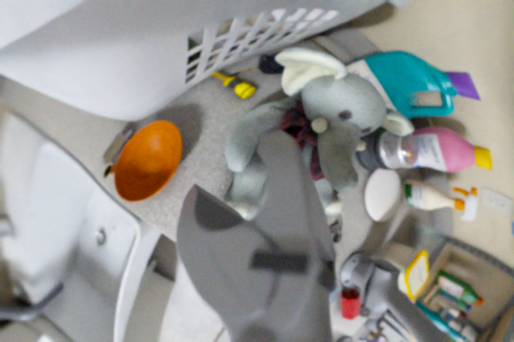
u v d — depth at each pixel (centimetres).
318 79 8.0
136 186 13.0
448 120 19.6
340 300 50.4
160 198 17.7
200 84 9.0
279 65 10.9
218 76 9.0
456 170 23.1
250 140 15.6
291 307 6.1
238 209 21.4
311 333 7.9
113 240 30.2
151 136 9.9
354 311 47.4
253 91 14.2
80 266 17.6
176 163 14.6
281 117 13.9
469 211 28.3
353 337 259.1
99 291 30.0
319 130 11.7
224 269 7.0
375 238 45.6
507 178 16.9
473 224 42.4
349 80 7.4
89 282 24.4
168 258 86.9
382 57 6.6
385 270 35.0
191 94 9.8
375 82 13.8
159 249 81.0
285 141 7.4
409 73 7.6
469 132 17.4
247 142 15.7
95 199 15.7
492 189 25.2
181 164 17.1
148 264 79.9
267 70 12.0
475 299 51.8
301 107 12.8
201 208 8.9
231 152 16.1
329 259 12.3
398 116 11.9
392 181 36.4
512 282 38.3
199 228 7.7
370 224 42.1
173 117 11.2
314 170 20.6
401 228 49.9
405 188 40.2
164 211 19.0
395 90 13.3
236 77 11.6
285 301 6.2
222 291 6.9
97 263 26.7
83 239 16.3
